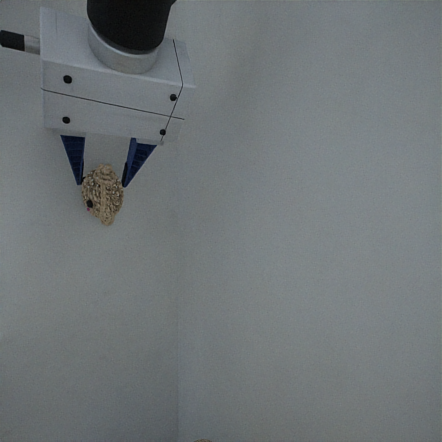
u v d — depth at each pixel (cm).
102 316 49.9
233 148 44.4
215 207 48.1
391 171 29.9
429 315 28.8
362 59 31.1
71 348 47.8
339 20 32.4
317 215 35.7
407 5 28.2
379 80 30.1
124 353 52.7
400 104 29.0
